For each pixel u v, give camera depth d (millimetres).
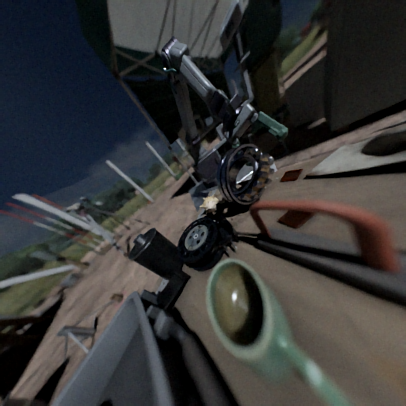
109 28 1268
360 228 96
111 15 1548
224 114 330
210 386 123
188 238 270
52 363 1271
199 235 252
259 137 2359
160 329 153
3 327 2083
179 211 2094
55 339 1548
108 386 194
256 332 134
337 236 160
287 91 1489
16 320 1934
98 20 1287
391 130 208
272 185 296
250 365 97
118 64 1630
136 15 1723
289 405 115
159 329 153
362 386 107
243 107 298
